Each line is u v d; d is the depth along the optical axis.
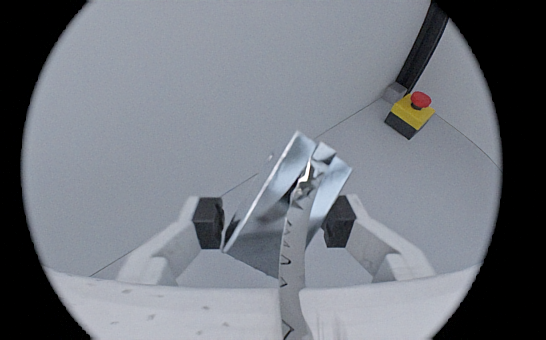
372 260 0.075
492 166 0.383
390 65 0.404
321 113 0.362
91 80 0.125
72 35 0.099
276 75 0.231
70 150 0.145
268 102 0.255
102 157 0.168
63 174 0.153
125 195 0.213
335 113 0.397
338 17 0.223
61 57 0.103
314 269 0.281
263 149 0.325
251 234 0.074
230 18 0.155
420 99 0.375
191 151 0.232
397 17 0.295
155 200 0.250
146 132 0.180
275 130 0.308
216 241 0.086
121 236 0.254
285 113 0.294
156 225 0.287
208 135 0.231
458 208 0.329
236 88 0.210
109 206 0.209
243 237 0.074
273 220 0.075
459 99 0.408
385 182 0.360
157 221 0.282
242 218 0.075
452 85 0.407
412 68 0.440
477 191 0.348
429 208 0.331
